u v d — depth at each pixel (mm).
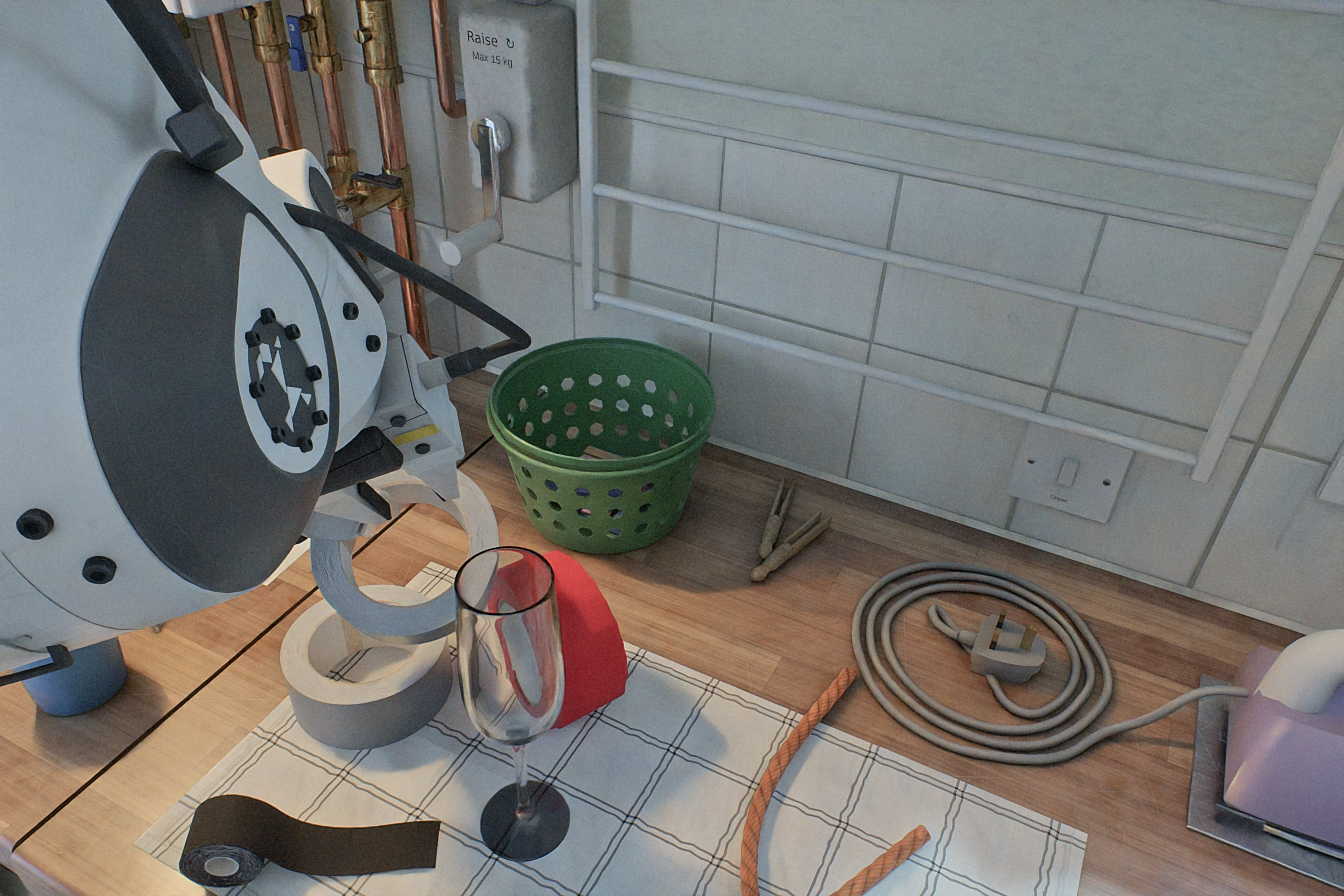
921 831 638
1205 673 771
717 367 950
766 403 946
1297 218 664
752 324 906
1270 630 811
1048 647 787
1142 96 669
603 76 846
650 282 937
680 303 932
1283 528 778
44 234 209
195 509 214
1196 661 781
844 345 873
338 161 940
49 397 198
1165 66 654
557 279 985
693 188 862
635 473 773
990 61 700
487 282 1031
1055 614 809
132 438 203
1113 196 709
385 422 393
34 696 691
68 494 201
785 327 892
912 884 621
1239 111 648
